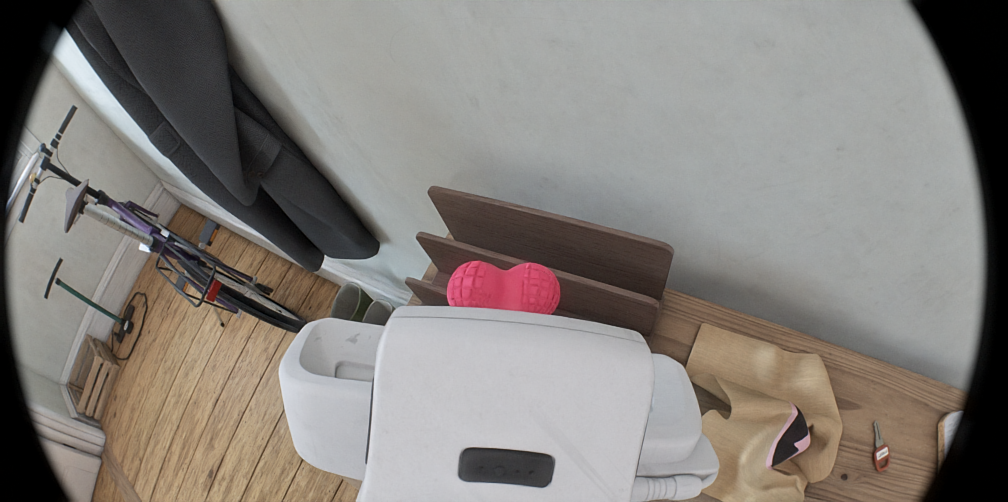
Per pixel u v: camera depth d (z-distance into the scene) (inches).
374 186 25.64
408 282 17.38
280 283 63.85
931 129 6.08
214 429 53.69
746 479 12.50
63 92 46.22
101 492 51.12
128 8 11.71
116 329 70.47
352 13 12.85
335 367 7.28
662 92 10.75
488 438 3.63
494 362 3.60
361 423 6.28
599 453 3.67
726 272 16.66
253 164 23.02
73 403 55.70
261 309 44.56
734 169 11.76
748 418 11.22
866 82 6.65
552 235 16.25
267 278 64.90
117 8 11.14
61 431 46.06
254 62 18.20
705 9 7.83
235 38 16.74
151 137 19.62
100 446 55.29
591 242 15.47
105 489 51.35
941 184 6.90
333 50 15.19
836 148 8.79
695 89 10.07
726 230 14.42
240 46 17.26
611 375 3.63
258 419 53.14
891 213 9.03
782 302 16.26
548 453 3.64
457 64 13.43
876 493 10.65
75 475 47.13
